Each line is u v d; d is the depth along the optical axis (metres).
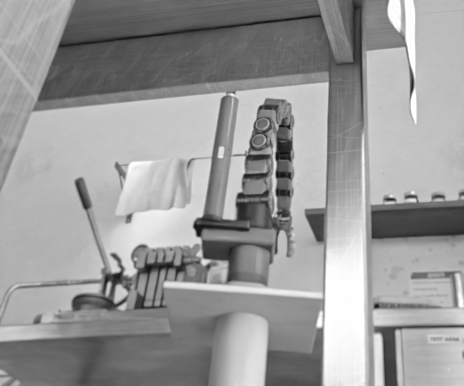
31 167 3.110
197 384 2.046
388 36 0.895
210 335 1.675
